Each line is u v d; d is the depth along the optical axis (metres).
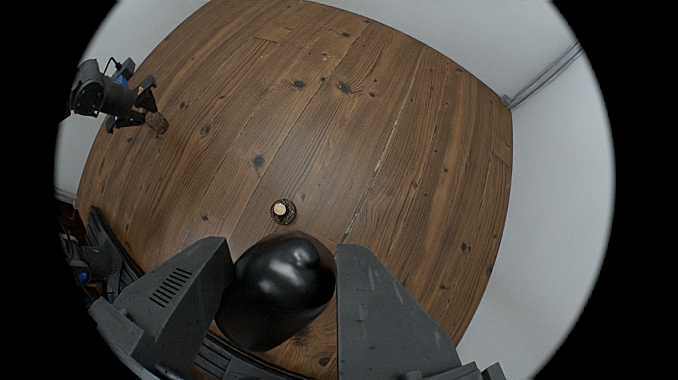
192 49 0.446
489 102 0.509
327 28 0.501
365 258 0.087
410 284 0.359
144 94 0.240
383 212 0.388
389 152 0.420
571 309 0.094
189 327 0.052
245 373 0.237
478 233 0.399
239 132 0.397
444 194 0.412
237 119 0.403
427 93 0.475
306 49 0.470
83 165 0.300
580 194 0.177
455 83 0.503
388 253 0.370
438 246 0.383
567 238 0.185
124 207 0.319
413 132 0.439
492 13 0.294
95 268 0.169
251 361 0.262
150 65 0.423
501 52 0.387
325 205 0.380
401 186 0.405
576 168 0.201
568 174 0.226
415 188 0.407
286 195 0.377
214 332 0.290
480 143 0.460
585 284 0.089
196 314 0.059
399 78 0.475
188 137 0.382
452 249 0.384
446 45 0.496
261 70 0.440
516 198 0.402
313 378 0.284
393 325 0.052
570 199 0.206
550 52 0.240
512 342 0.185
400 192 0.402
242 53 0.451
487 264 0.383
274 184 0.380
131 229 0.311
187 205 0.349
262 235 0.355
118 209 0.314
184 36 0.462
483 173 0.439
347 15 0.530
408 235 0.382
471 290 0.364
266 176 0.382
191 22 0.484
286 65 0.450
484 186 0.430
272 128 0.406
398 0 0.429
